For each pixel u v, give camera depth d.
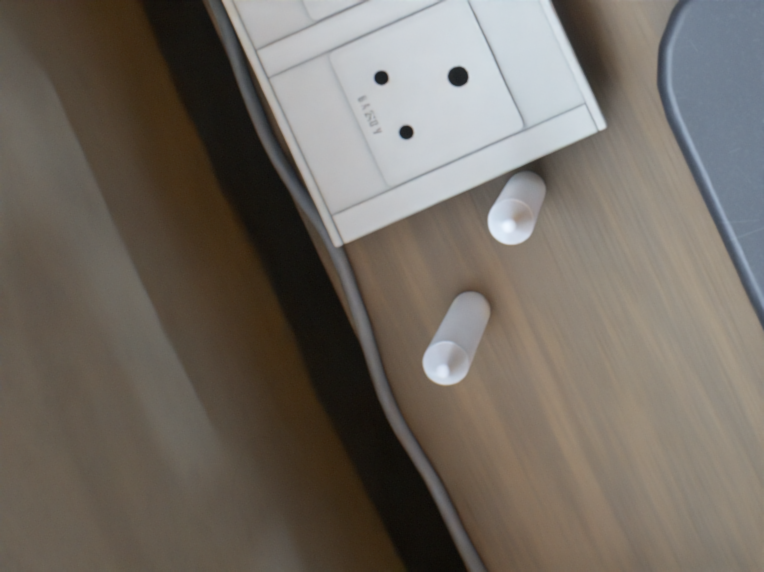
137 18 0.748
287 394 0.711
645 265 0.626
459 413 0.625
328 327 0.837
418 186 0.590
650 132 0.626
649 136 0.626
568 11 0.627
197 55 0.826
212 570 0.533
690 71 0.610
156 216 0.647
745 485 0.625
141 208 0.634
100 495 0.476
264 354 0.706
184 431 0.568
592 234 0.626
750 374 0.625
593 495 0.625
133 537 0.484
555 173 0.626
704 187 0.611
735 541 0.625
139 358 0.559
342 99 0.592
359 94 0.591
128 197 0.624
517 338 0.626
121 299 0.568
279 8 0.592
